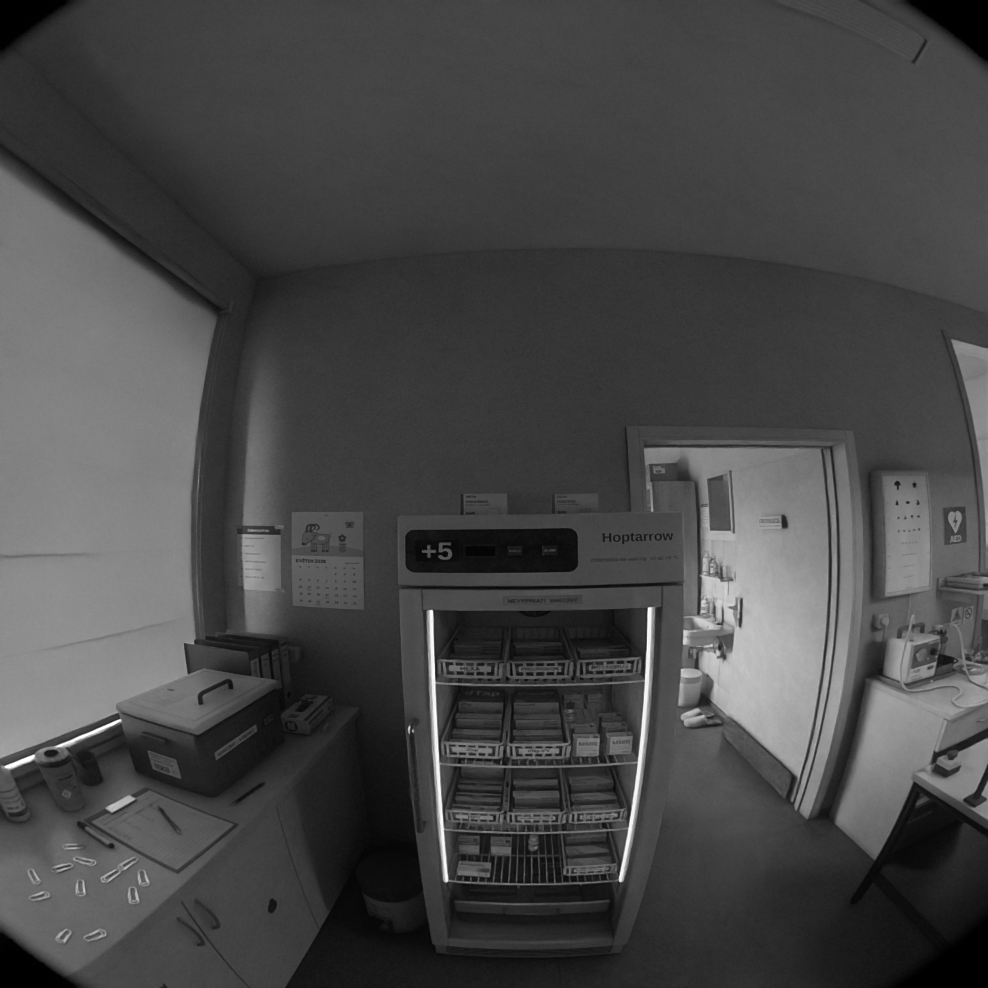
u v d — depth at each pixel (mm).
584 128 957
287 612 1559
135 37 331
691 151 997
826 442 1463
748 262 1575
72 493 884
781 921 678
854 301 1516
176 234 1166
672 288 1586
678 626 829
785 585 1893
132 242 947
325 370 1658
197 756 761
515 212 1408
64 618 811
